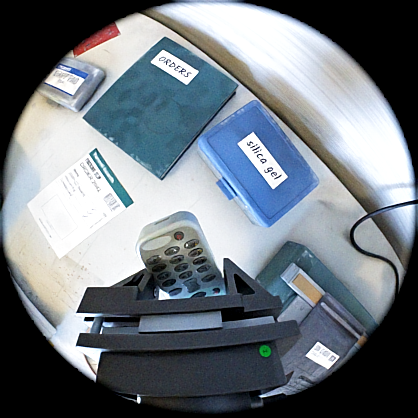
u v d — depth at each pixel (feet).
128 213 0.871
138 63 0.829
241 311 0.293
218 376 0.212
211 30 0.878
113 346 0.233
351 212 0.977
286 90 0.896
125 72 0.822
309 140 1.064
